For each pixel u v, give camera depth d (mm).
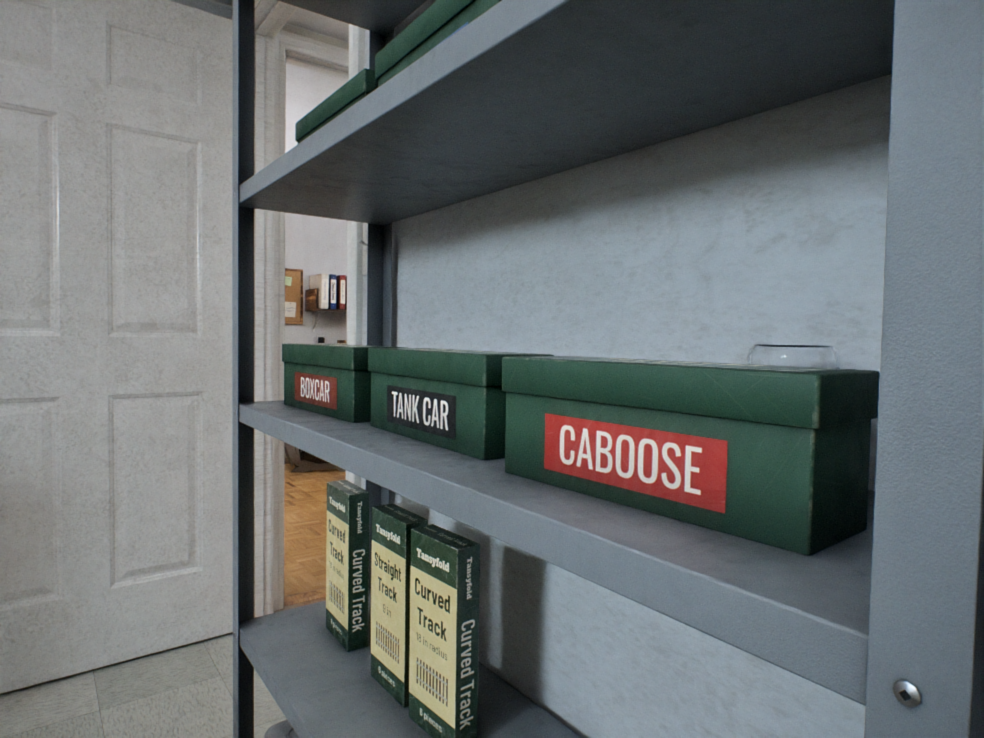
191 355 1978
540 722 808
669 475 414
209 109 1980
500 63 482
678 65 480
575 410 480
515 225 905
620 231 743
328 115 900
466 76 507
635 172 723
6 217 1679
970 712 222
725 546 360
